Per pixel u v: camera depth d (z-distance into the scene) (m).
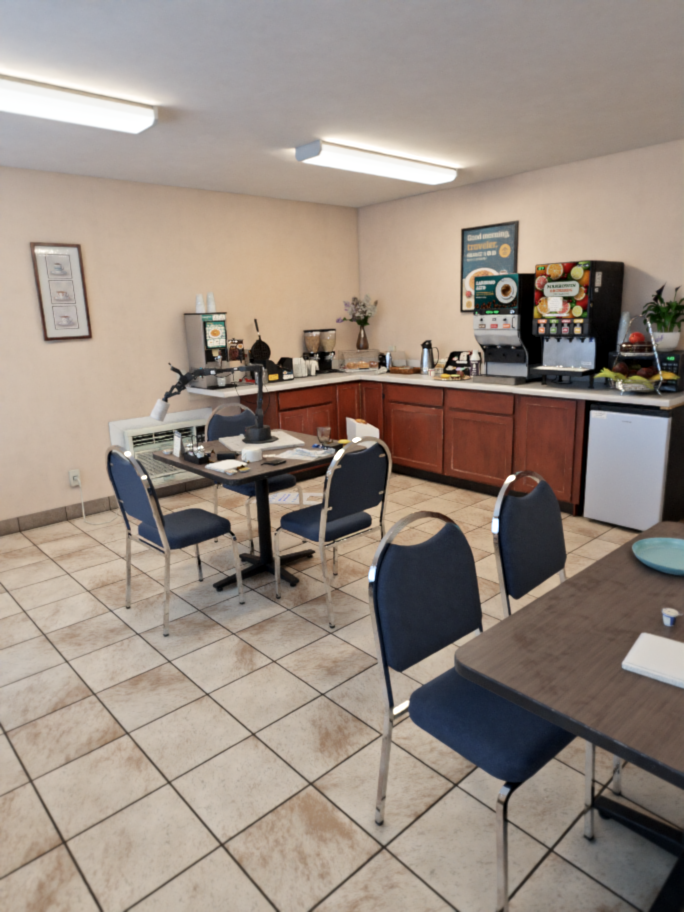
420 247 5.620
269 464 3.071
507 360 4.728
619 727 1.097
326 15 2.114
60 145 3.585
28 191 4.136
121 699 2.444
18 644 2.886
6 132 3.304
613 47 2.461
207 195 5.016
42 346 4.343
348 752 2.109
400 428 5.431
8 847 1.774
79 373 4.543
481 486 4.971
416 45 2.380
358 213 6.122
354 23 2.180
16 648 2.851
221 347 4.965
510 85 2.849
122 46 2.303
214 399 5.350
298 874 1.658
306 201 5.676
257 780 1.997
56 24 2.115
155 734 2.233
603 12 2.160
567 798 1.882
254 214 5.339
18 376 4.268
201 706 2.384
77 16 2.064
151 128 3.319
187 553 3.925
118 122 2.941
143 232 4.706
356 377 5.633
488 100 3.047
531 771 1.428
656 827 1.692
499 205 4.946
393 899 1.579
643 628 1.425
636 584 1.647
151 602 3.264
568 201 4.521
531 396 4.412
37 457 4.433
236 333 5.399
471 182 5.056
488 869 1.654
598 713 1.136
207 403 5.309
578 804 1.858
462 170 4.598
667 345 3.981
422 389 5.147
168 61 2.453
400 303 5.924
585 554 3.698
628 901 1.555
